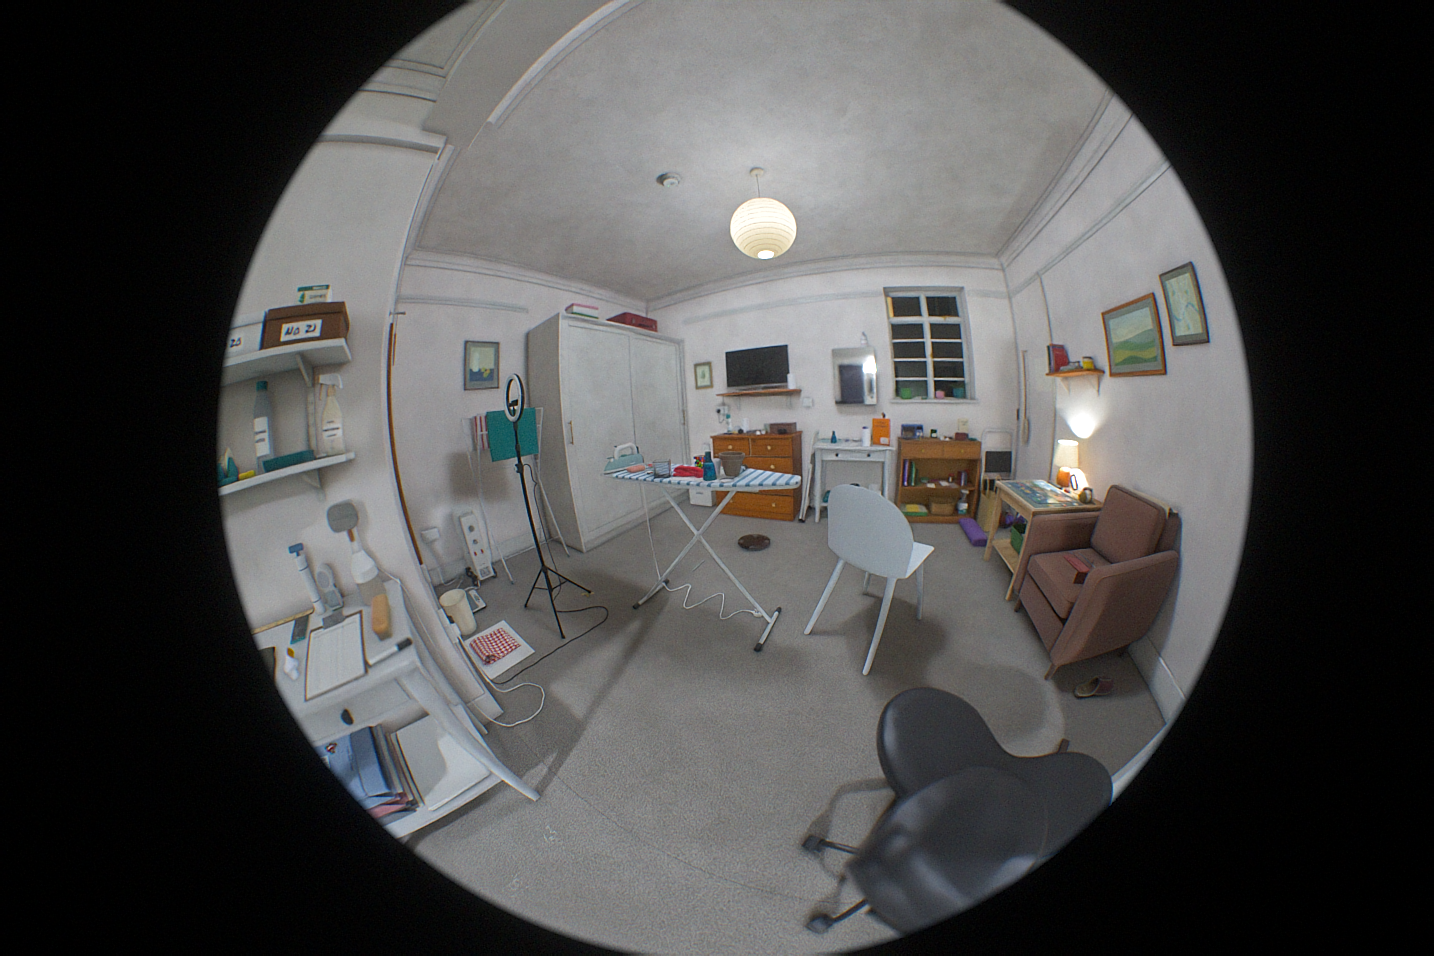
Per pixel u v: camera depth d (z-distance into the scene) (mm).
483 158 641
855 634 1236
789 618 1444
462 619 1005
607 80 489
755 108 792
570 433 2173
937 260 2142
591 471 2386
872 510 1004
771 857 231
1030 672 582
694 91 660
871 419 2770
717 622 1451
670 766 591
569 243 1855
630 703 873
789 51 413
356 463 363
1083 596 445
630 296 3330
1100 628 347
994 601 1141
